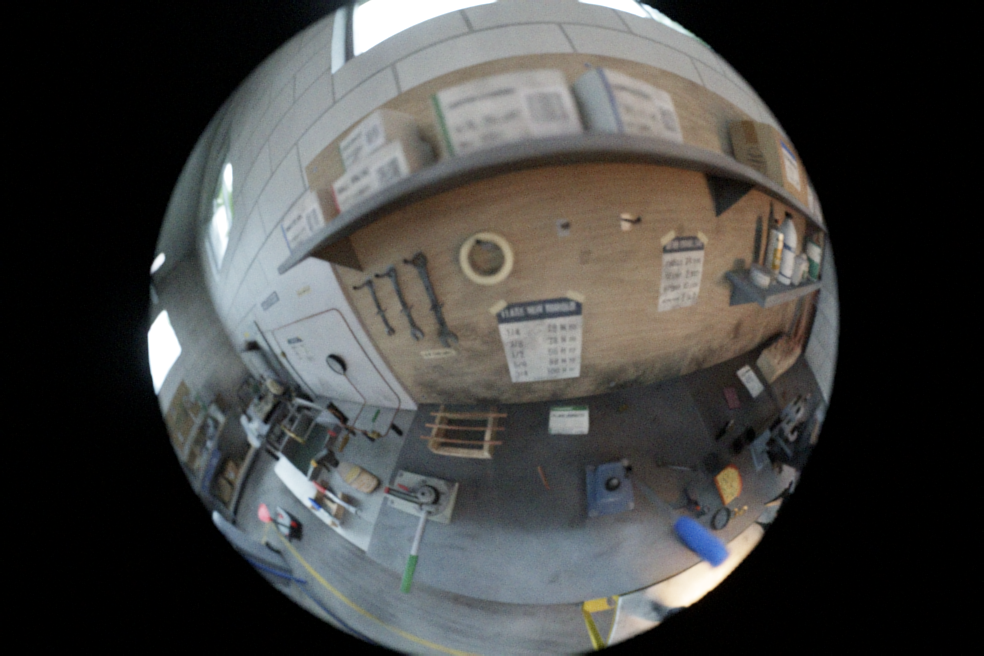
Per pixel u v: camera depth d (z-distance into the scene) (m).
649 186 0.298
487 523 0.384
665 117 0.122
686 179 0.257
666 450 0.393
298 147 0.293
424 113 0.273
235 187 0.302
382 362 0.689
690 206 0.289
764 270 0.211
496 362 0.615
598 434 0.533
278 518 0.525
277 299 0.614
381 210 0.275
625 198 0.327
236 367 1.579
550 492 0.429
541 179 0.339
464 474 0.529
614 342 0.524
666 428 0.448
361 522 0.400
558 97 0.146
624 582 0.123
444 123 0.178
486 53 0.187
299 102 0.184
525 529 0.352
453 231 0.420
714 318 0.421
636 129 0.138
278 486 0.962
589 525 0.313
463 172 0.203
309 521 0.742
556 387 0.650
